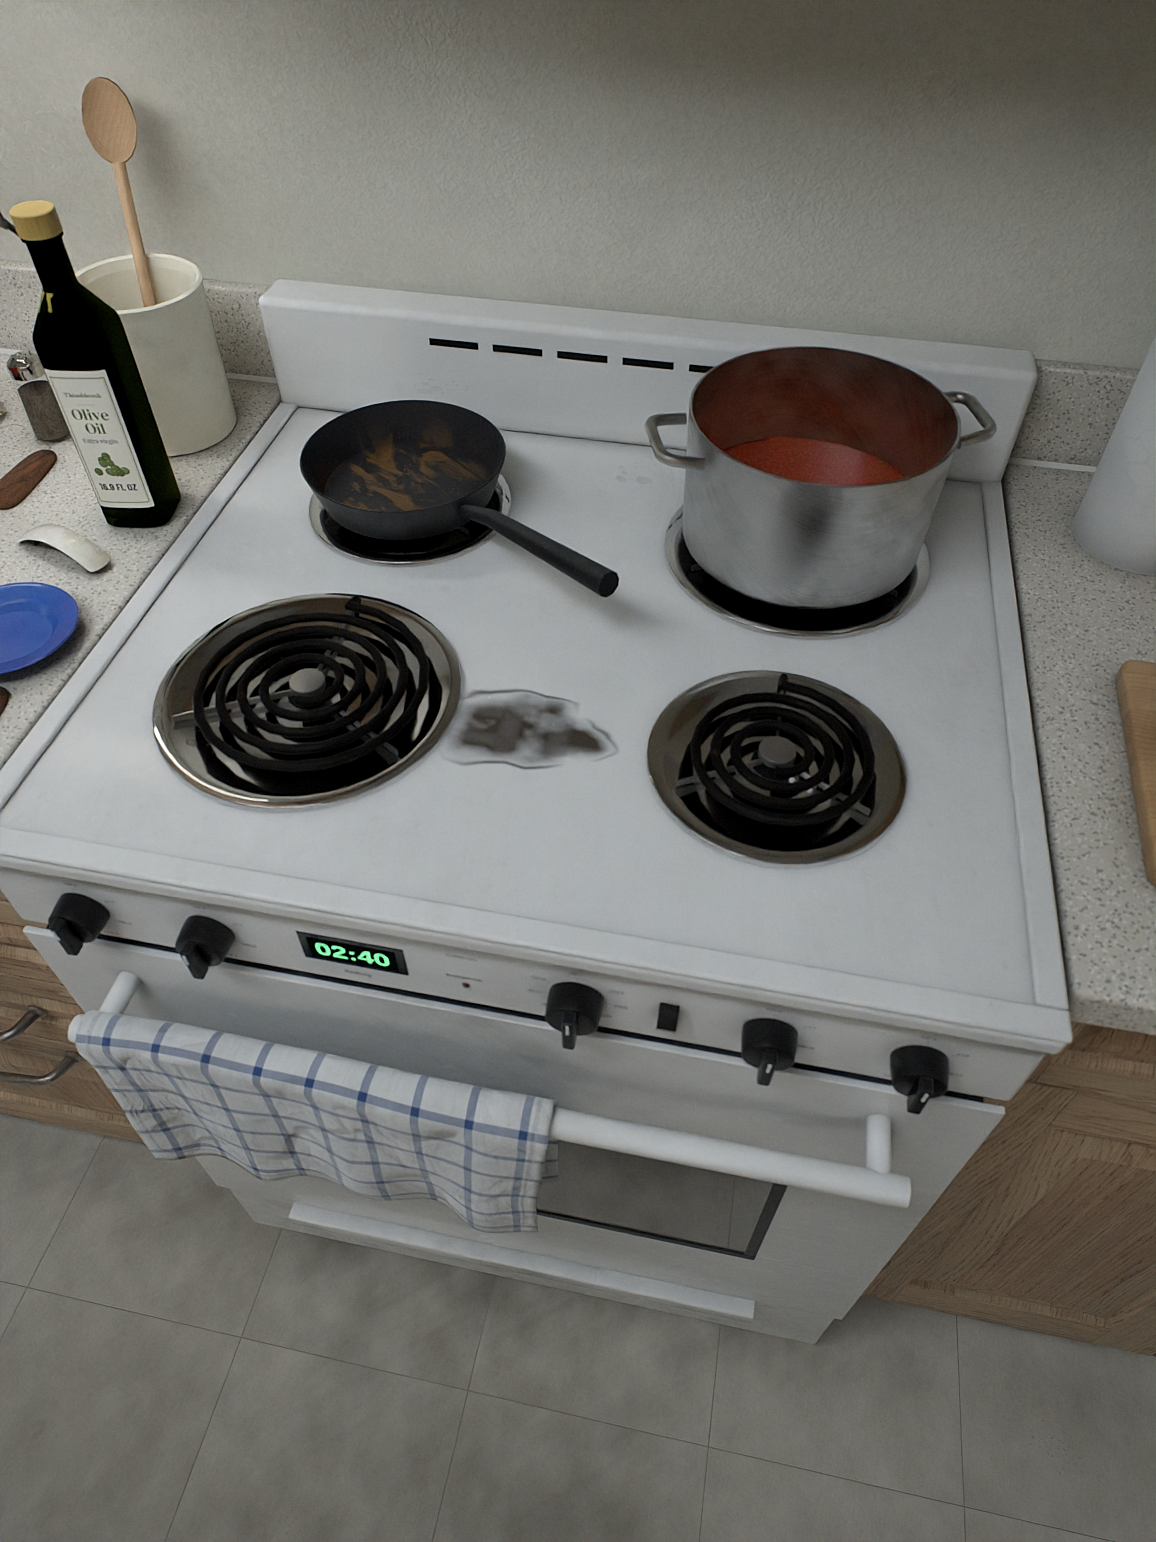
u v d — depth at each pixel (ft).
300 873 2.294
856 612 2.887
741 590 2.836
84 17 3.017
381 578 2.989
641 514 3.205
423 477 3.210
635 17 2.751
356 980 2.510
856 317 3.222
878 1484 4.011
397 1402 4.186
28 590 2.860
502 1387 4.223
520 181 3.118
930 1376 4.256
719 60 2.786
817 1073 2.388
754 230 3.091
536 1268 3.890
